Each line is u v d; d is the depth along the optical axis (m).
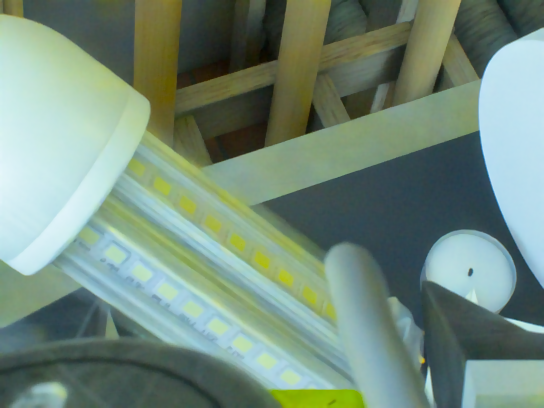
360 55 0.824
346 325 0.091
